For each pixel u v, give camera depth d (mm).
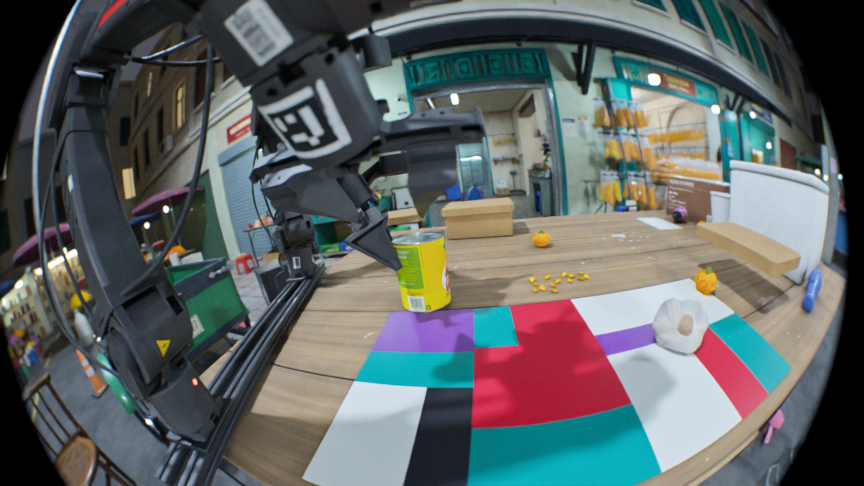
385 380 221
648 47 1145
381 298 407
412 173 135
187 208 114
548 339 234
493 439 141
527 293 344
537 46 2495
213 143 3974
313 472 121
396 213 733
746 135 1369
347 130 106
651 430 92
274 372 241
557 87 2674
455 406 179
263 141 413
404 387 209
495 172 8118
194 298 809
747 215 194
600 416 128
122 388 366
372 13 65
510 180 8105
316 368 249
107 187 73
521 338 247
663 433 83
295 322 358
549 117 2985
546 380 183
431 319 318
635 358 165
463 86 3108
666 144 4140
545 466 107
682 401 95
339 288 473
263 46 55
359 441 152
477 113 120
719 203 303
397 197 3634
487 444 138
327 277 545
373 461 134
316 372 243
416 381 215
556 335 237
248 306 2261
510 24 1481
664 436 81
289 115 87
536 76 2650
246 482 515
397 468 128
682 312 138
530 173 5013
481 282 407
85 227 50
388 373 230
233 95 3513
